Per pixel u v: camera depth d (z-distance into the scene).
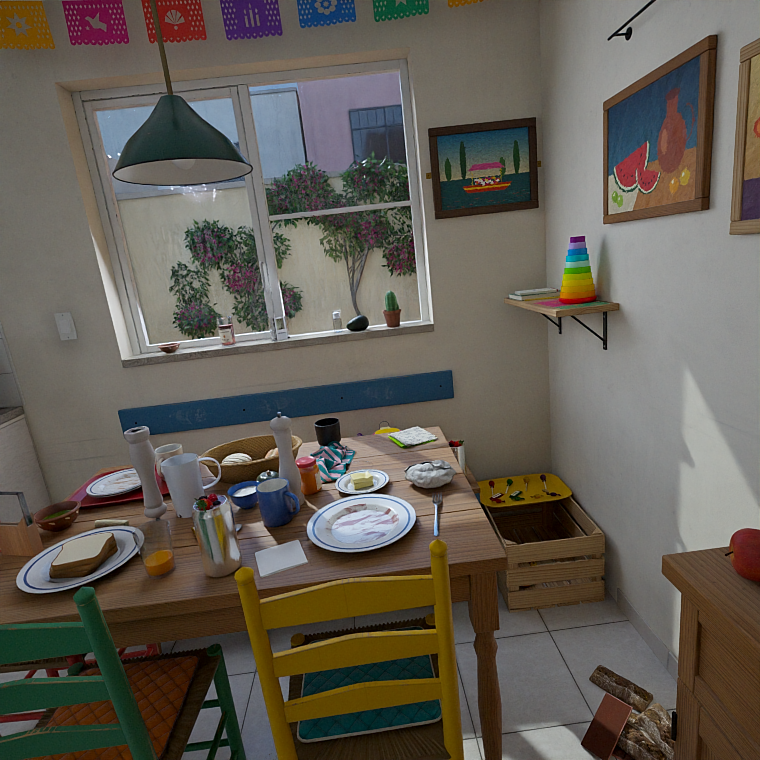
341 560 1.029
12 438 2.061
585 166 1.689
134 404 2.177
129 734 0.842
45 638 0.779
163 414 2.171
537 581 1.830
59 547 1.175
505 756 1.340
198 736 1.500
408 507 1.174
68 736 0.848
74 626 0.778
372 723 0.969
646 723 1.294
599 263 1.674
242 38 1.790
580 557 2.035
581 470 2.028
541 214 2.085
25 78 1.855
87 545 1.118
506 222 2.085
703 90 1.082
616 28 1.413
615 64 1.440
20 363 2.105
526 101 1.977
